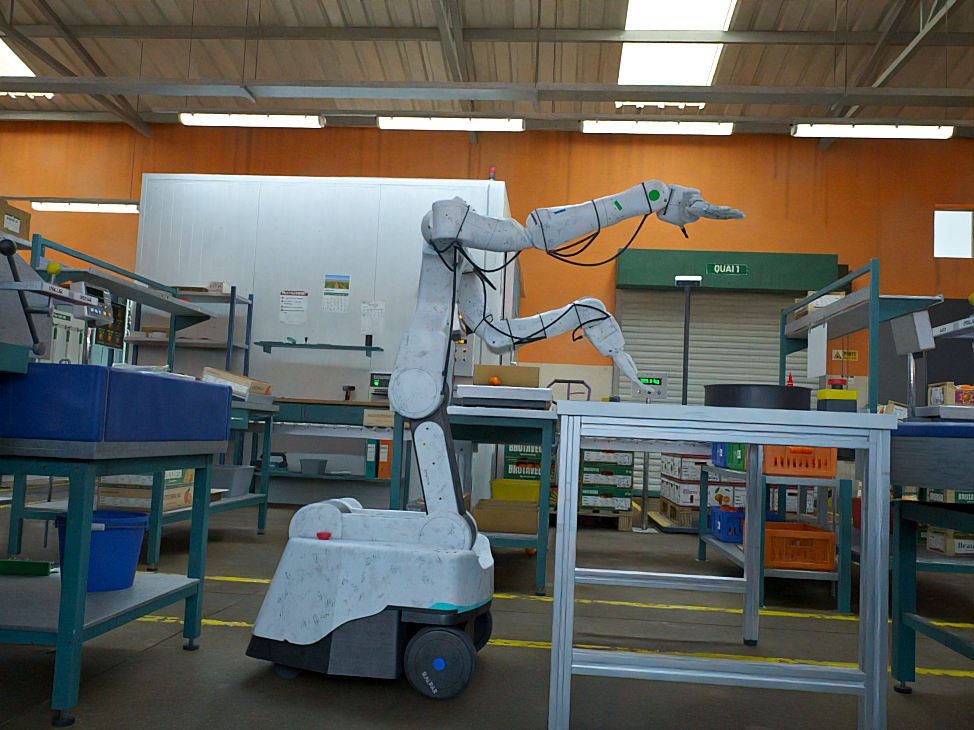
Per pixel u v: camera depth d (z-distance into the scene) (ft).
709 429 6.213
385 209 25.124
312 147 37.088
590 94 19.931
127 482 13.127
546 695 7.551
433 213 7.520
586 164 36.070
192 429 7.912
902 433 6.900
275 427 18.002
